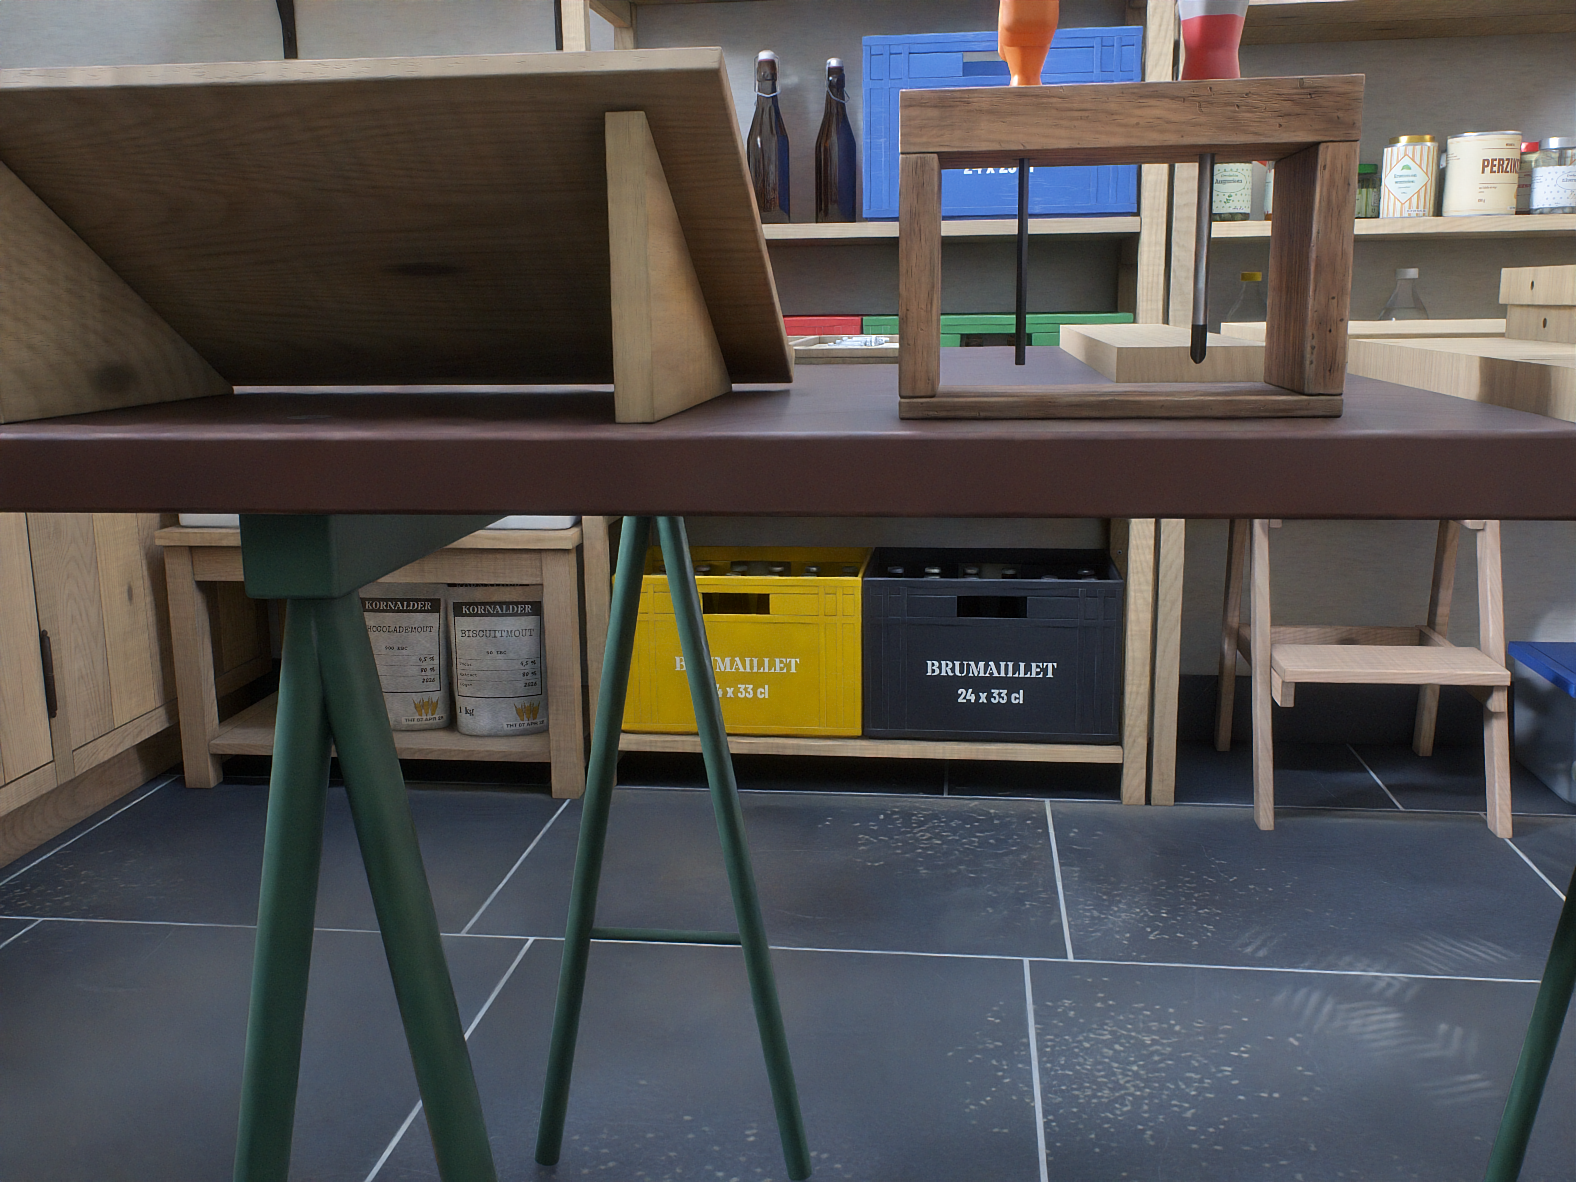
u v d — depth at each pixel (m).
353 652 0.622
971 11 2.551
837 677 2.436
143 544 2.471
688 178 0.581
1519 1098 1.277
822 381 0.814
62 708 2.253
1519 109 2.475
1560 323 0.725
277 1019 0.658
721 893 2.065
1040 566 2.655
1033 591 2.369
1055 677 2.392
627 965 1.847
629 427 0.547
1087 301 2.620
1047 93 0.534
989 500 0.515
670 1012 1.725
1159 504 0.508
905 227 0.549
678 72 0.521
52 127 0.572
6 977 1.843
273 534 0.593
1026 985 1.783
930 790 2.478
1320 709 2.696
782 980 1.801
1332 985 1.772
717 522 2.781
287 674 0.625
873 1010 1.723
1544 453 0.489
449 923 1.979
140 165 0.593
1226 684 2.627
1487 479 0.493
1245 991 1.759
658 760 2.658
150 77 0.545
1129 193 2.234
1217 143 0.530
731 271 0.645
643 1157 1.437
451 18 2.663
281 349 0.737
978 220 2.251
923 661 2.414
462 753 2.473
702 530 2.787
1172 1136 1.461
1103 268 2.606
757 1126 1.487
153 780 2.589
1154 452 0.505
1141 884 2.077
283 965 0.652
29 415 0.609
